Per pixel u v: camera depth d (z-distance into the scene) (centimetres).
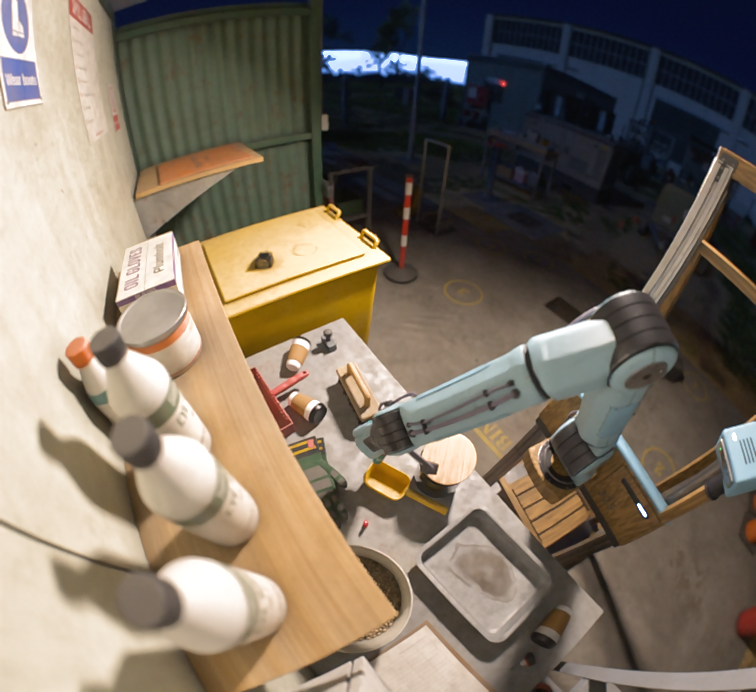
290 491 33.4
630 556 124.2
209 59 113.4
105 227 57.4
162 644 16.8
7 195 17.4
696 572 106.2
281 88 148.1
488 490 78.0
